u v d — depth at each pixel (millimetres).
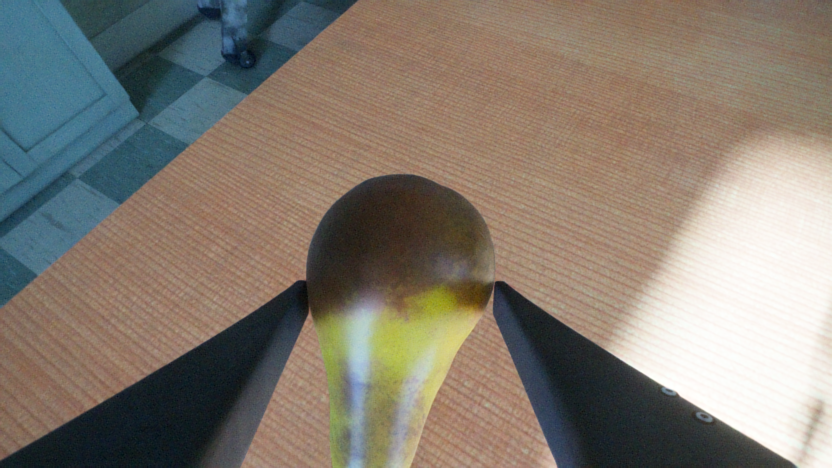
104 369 329
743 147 412
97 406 92
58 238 1436
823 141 411
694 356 313
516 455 285
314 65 508
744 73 466
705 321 326
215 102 1753
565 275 351
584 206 386
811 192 382
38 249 1417
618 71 477
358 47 522
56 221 1474
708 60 479
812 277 340
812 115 429
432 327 145
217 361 110
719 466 78
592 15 533
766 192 384
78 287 367
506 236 373
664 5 536
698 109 441
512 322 142
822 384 299
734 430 88
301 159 431
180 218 400
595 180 400
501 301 158
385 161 425
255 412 109
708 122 431
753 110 437
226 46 1787
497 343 325
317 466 287
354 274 139
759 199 381
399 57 508
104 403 93
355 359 145
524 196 395
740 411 293
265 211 400
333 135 447
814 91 447
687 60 481
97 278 371
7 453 301
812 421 287
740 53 483
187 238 388
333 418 153
